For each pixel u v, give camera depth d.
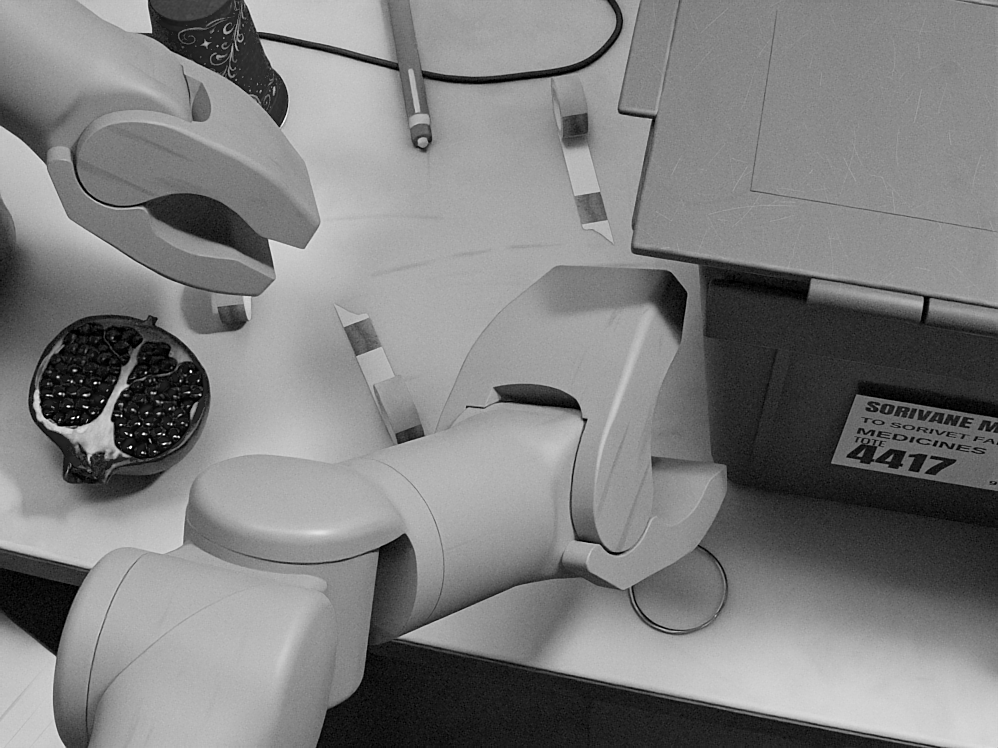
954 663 0.815
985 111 0.661
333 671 0.501
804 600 0.833
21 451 0.883
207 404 0.843
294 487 0.534
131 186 0.718
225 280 0.766
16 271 0.937
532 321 0.681
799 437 0.783
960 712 0.803
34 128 0.703
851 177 0.647
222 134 0.729
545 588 0.840
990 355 0.649
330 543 0.517
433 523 0.568
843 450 0.776
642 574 0.658
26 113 0.696
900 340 0.653
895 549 0.844
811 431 0.773
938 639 0.821
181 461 0.878
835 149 0.653
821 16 0.686
